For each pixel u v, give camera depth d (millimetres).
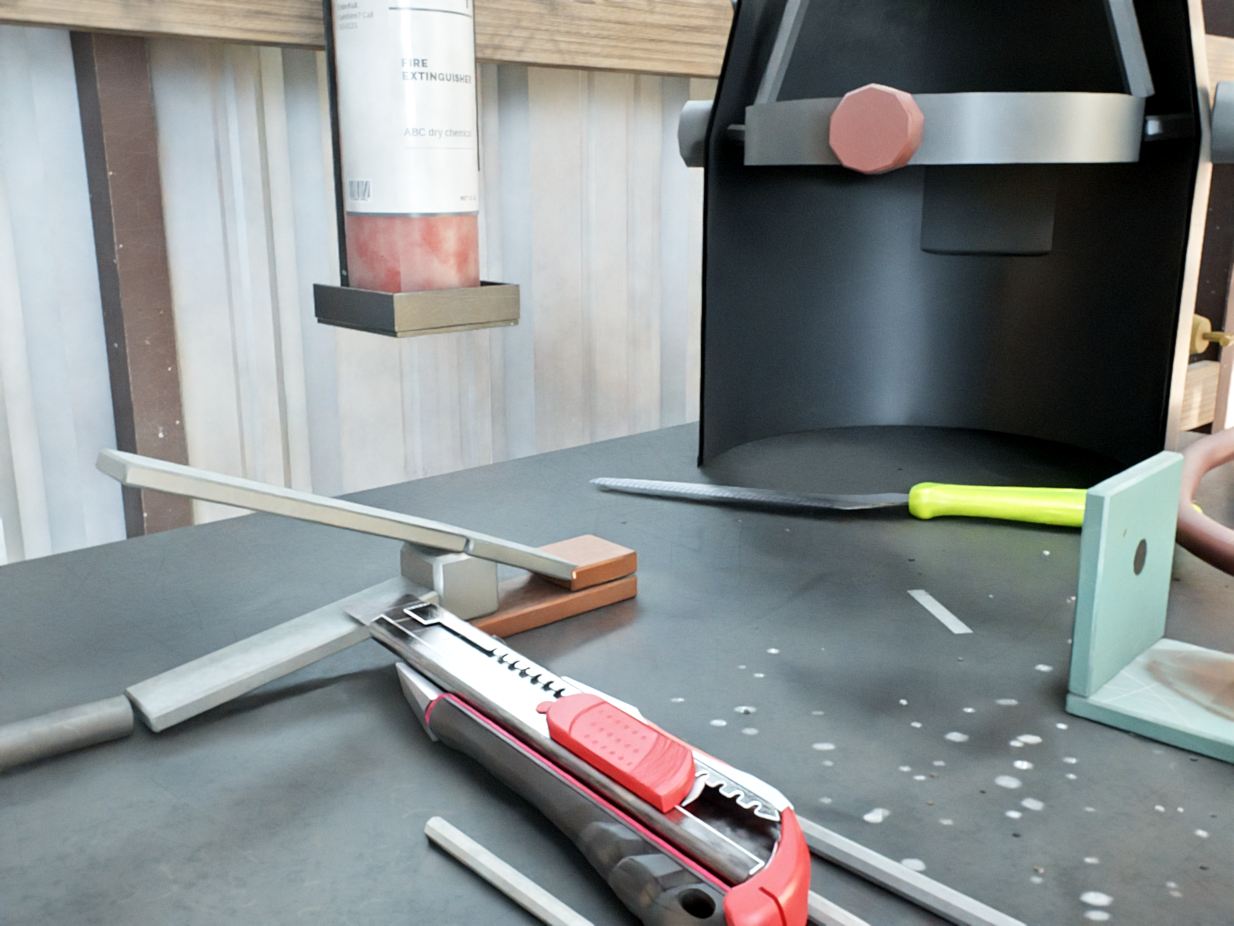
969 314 679
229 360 1330
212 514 1349
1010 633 388
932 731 321
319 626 352
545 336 1636
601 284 1690
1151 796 289
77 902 248
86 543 1260
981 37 632
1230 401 2863
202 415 1320
